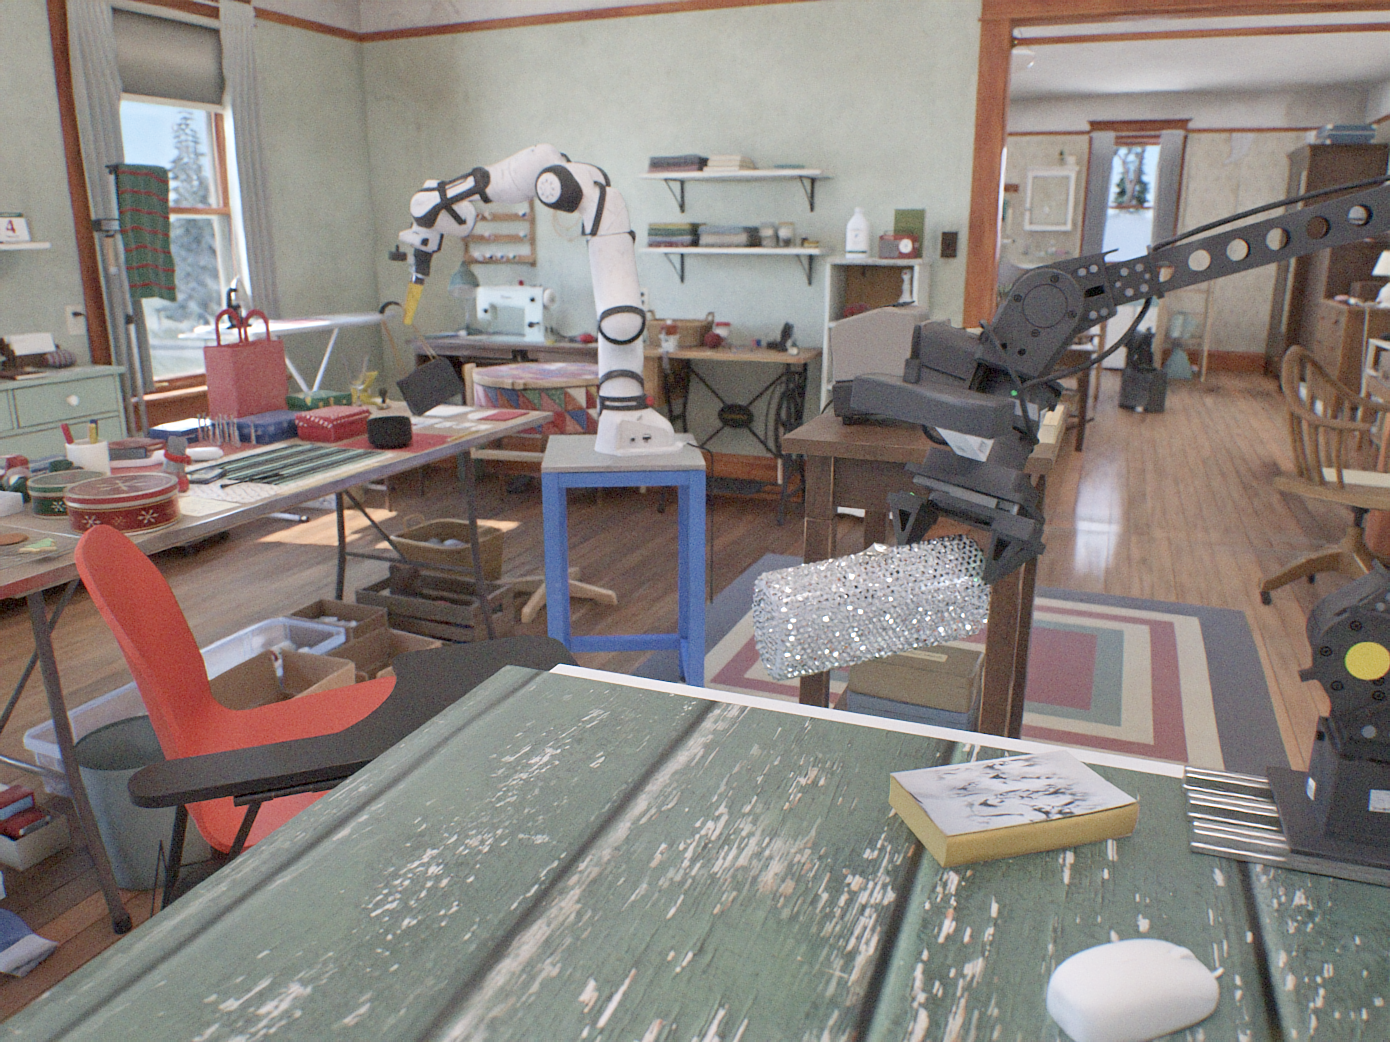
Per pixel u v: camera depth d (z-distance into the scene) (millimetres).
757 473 5049
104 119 3957
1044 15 4058
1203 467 5775
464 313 5490
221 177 4697
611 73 4846
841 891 774
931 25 4258
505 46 5018
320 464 2361
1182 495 5141
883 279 4546
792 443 1580
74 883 2024
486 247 5339
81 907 1950
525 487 5183
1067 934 723
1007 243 10518
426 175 5370
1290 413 3466
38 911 1934
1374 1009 643
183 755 1341
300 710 1783
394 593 3265
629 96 4840
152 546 1792
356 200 5427
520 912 749
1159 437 6646
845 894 770
